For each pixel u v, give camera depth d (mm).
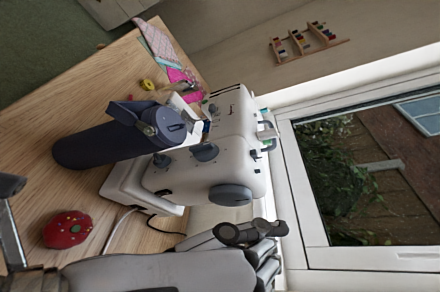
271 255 202
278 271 182
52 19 1236
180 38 2118
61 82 385
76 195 346
